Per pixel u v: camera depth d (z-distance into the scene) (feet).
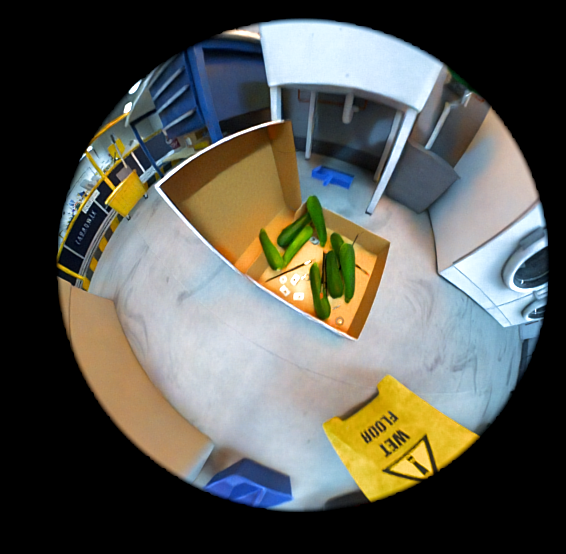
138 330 1.053
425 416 0.371
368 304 1.200
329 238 1.791
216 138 1.291
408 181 1.757
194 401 0.824
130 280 1.369
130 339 0.940
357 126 1.898
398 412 0.576
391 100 0.567
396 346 1.231
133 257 1.577
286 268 1.598
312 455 0.611
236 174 1.001
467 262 1.054
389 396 0.801
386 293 1.504
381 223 1.975
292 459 0.569
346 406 0.955
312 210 1.491
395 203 2.253
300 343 1.270
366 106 1.362
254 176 1.187
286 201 1.829
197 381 0.964
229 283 1.500
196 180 0.719
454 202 1.362
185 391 0.860
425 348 1.180
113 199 1.215
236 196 1.133
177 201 0.666
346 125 1.978
